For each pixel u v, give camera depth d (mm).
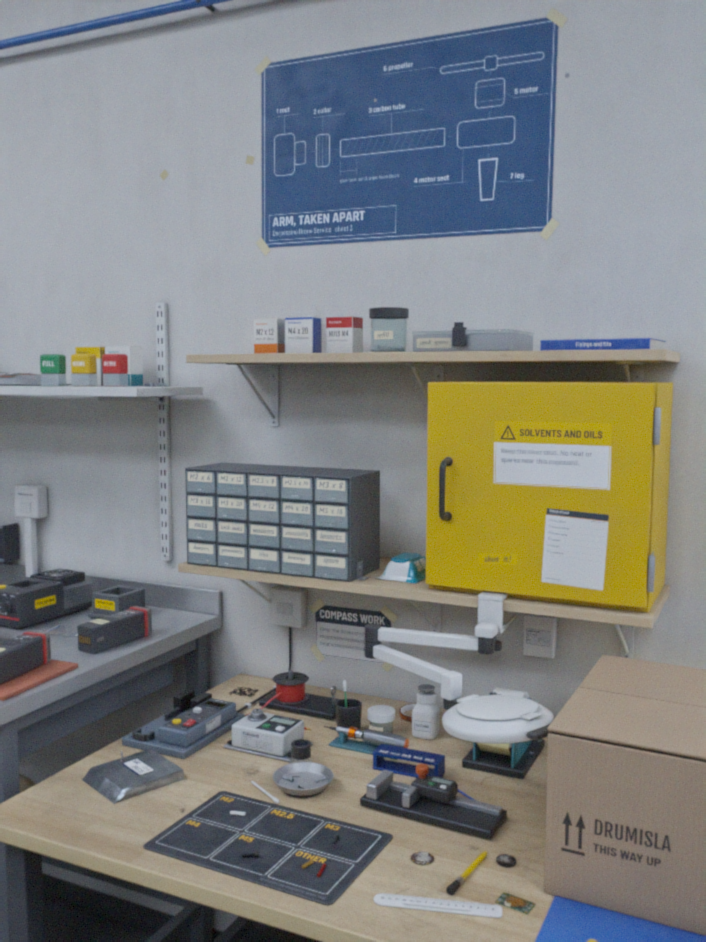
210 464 1919
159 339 2133
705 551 1658
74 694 1743
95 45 2148
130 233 2159
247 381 1922
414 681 1946
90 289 2229
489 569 1579
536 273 1743
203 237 2069
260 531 1775
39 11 2212
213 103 2022
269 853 1324
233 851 1330
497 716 1332
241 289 2038
